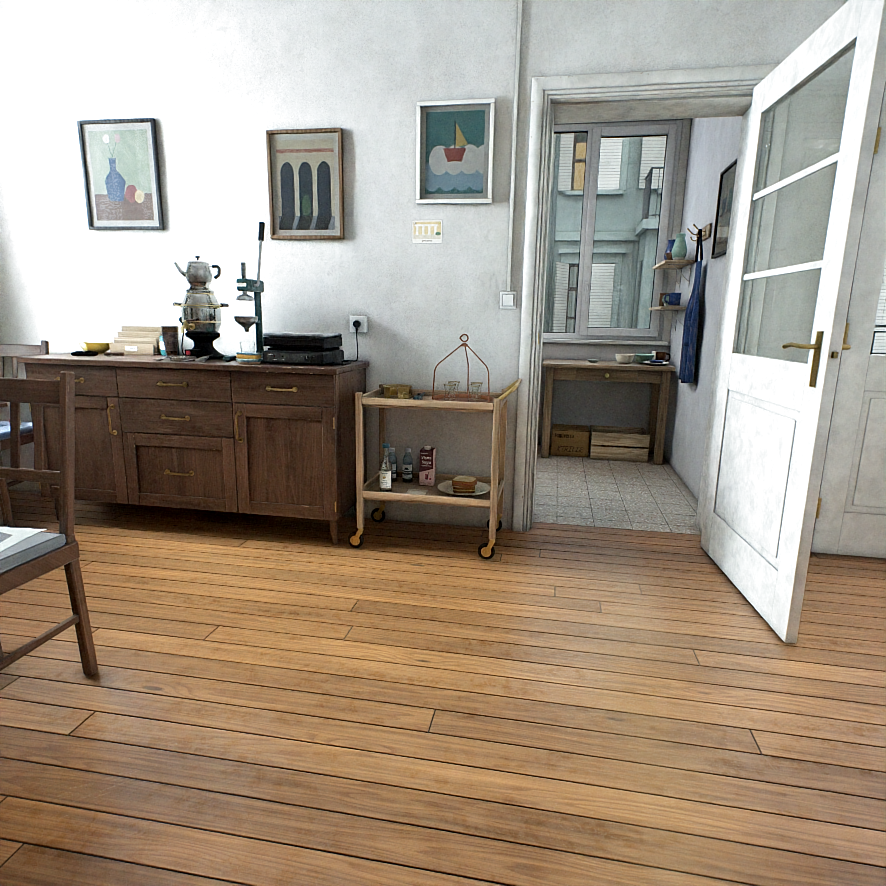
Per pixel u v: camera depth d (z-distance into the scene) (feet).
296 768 4.779
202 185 10.031
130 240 10.461
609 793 4.591
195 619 7.059
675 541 9.863
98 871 3.888
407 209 9.506
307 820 4.294
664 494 12.535
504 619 7.191
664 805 4.491
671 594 7.946
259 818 4.304
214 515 10.689
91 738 5.085
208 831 4.194
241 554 8.981
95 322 10.905
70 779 4.638
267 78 9.492
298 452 9.068
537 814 4.382
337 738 5.121
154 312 10.655
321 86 9.368
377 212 9.600
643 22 8.419
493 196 9.234
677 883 3.878
